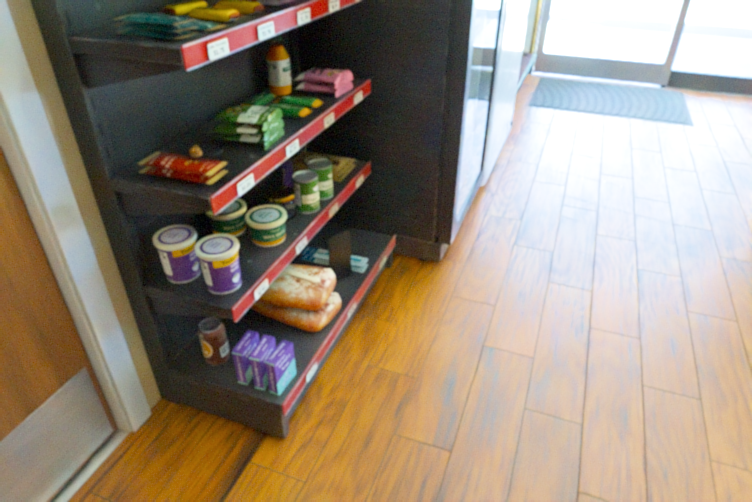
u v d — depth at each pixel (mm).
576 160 2801
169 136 1222
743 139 3059
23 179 974
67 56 940
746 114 3412
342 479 1269
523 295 1856
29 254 1038
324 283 1502
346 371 1557
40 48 943
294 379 1346
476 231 2206
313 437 1367
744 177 2643
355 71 1691
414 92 1658
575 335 1688
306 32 1680
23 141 934
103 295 1182
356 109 1759
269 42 1528
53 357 1141
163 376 1399
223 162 1071
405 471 1288
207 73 1302
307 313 1492
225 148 1197
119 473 1279
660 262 2026
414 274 1955
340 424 1401
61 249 1058
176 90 1213
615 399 1474
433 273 1961
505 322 1738
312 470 1289
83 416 1253
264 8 1082
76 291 1119
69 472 1246
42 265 1071
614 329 1712
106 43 895
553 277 1944
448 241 1903
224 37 933
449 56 1574
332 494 1237
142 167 1113
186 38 906
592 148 2935
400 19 1556
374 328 1712
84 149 1050
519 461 1312
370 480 1268
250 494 1236
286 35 1607
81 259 1105
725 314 1775
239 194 1077
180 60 861
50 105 984
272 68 1469
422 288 1886
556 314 1772
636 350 1633
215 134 1266
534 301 1829
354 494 1238
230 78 1392
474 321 1742
